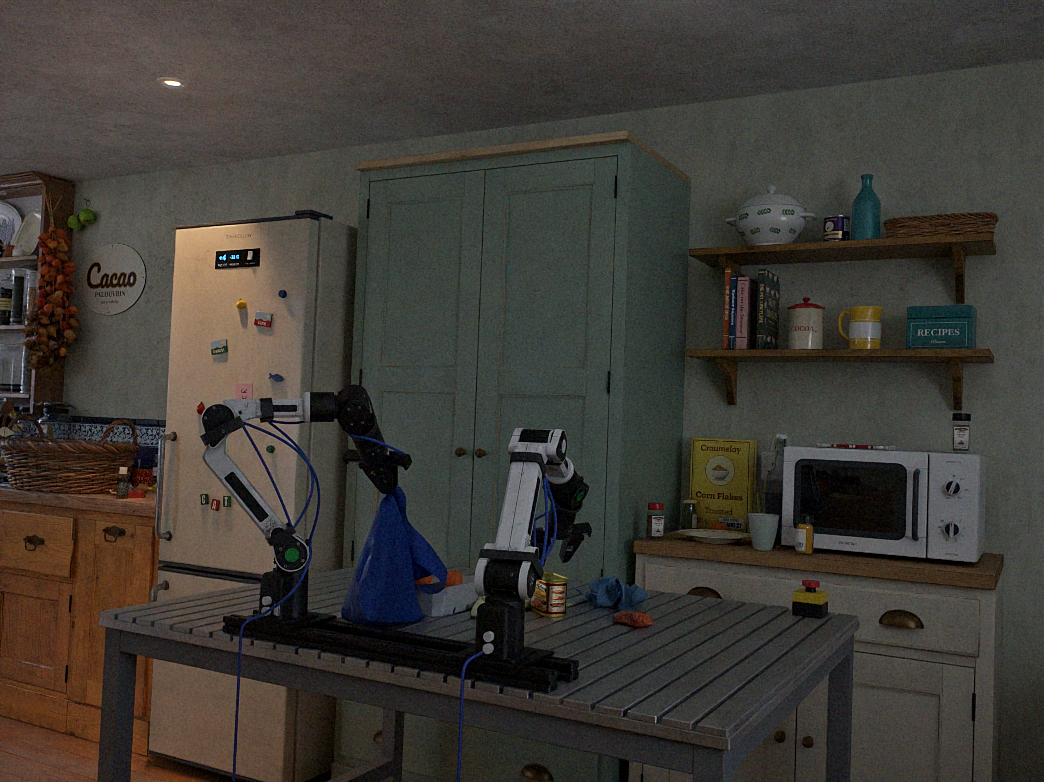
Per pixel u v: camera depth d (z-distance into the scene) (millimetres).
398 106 3387
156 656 1939
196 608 2076
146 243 4453
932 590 2368
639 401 2849
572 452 2809
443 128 3621
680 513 3186
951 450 2811
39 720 3679
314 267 3129
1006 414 2748
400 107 3397
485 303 2962
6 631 3833
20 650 3787
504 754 2836
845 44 2702
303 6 2590
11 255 4707
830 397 2979
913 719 2383
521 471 1711
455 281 3029
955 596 2343
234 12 2646
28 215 4828
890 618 2377
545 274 2881
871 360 2849
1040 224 2732
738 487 2974
